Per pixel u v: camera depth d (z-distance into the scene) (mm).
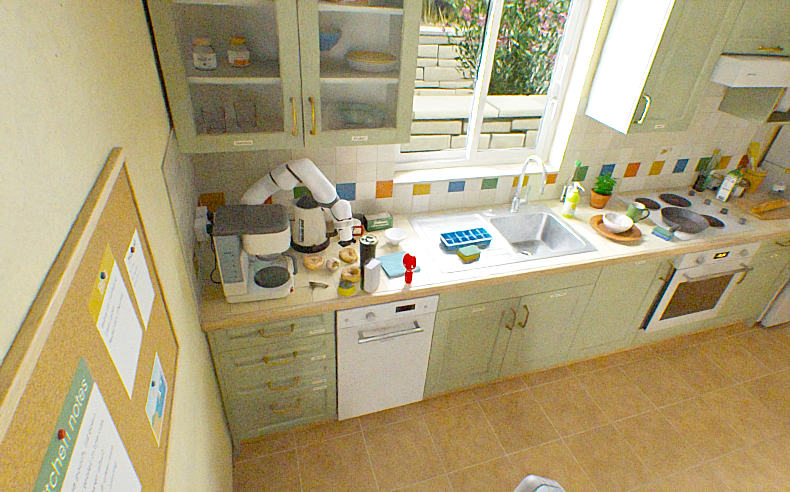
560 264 2073
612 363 2811
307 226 1917
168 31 1306
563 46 2263
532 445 2284
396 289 1818
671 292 2505
